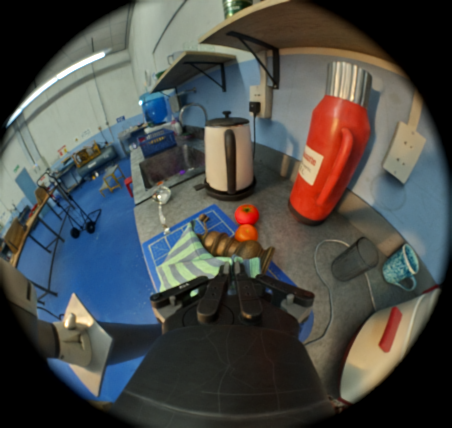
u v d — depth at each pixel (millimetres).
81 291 821
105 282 951
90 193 2313
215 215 355
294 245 277
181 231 326
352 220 285
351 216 284
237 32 109
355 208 264
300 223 317
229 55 265
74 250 1203
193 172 529
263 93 301
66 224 1629
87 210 1839
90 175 3140
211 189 405
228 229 321
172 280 187
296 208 309
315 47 97
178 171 924
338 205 315
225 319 62
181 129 1009
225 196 376
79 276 944
